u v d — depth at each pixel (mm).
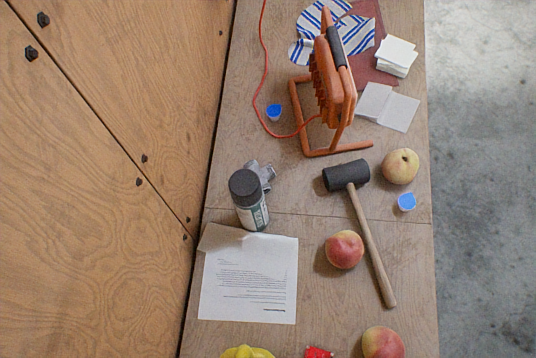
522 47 2291
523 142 2091
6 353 434
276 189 1100
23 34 428
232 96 1217
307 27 1281
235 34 1299
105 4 579
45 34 461
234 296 1006
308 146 1122
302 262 1024
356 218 1056
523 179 2022
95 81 563
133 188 697
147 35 718
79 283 556
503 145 2093
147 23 715
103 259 614
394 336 887
